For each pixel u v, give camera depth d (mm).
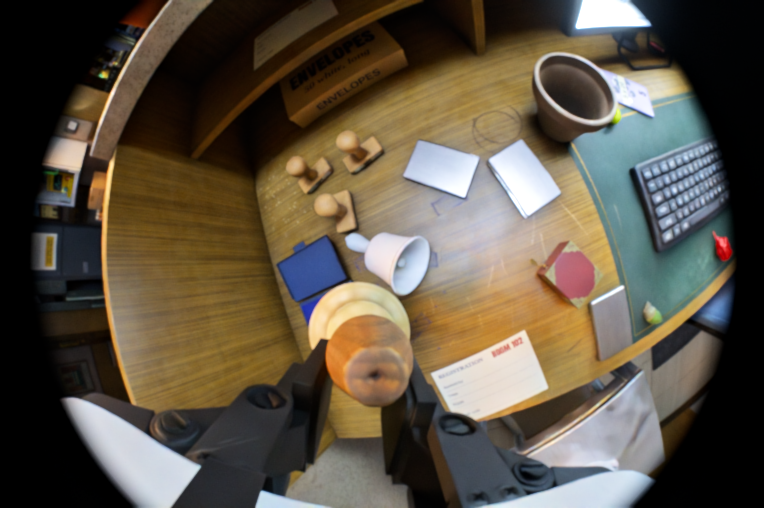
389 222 361
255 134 471
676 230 185
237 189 408
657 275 214
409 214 351
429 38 338
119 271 172
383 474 492
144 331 182
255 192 455
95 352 1851
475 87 315
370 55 327
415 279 328
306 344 410
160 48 118
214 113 294
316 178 386
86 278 960
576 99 229
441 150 323
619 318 231
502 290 305
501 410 296
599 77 171
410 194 350
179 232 270
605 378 773
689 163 162
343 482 374
